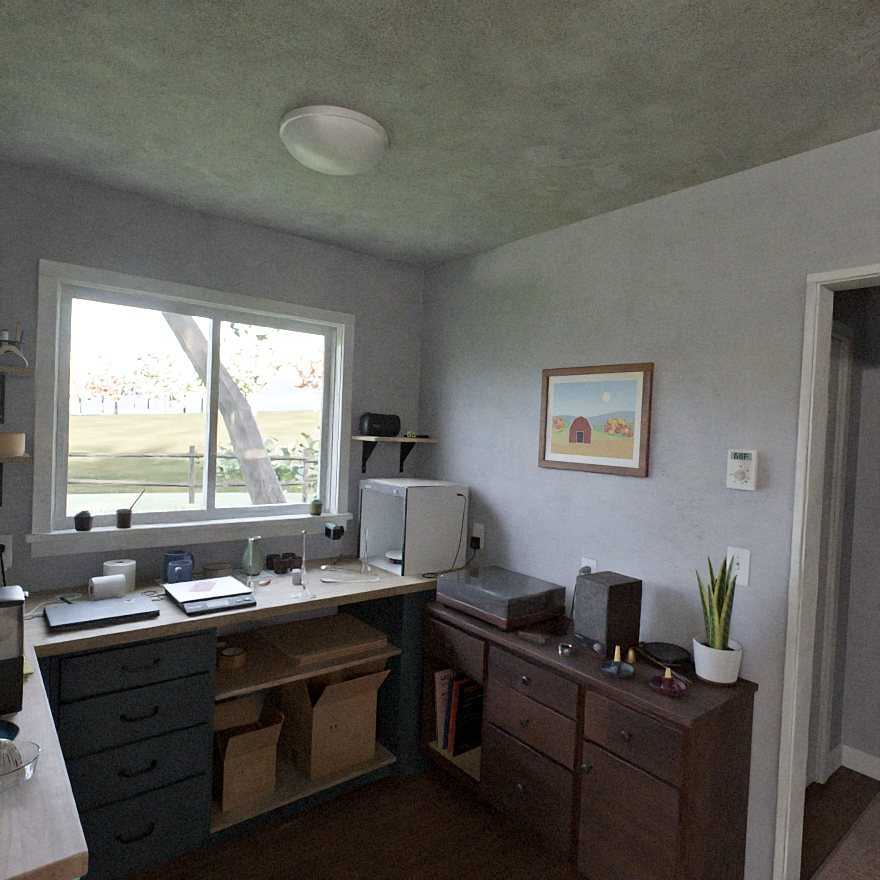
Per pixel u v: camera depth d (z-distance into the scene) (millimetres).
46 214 2165
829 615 2674
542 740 1987
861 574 2812
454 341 3043
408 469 3253
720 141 1731
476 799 2465
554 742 1946
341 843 2172
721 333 1960
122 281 2315
